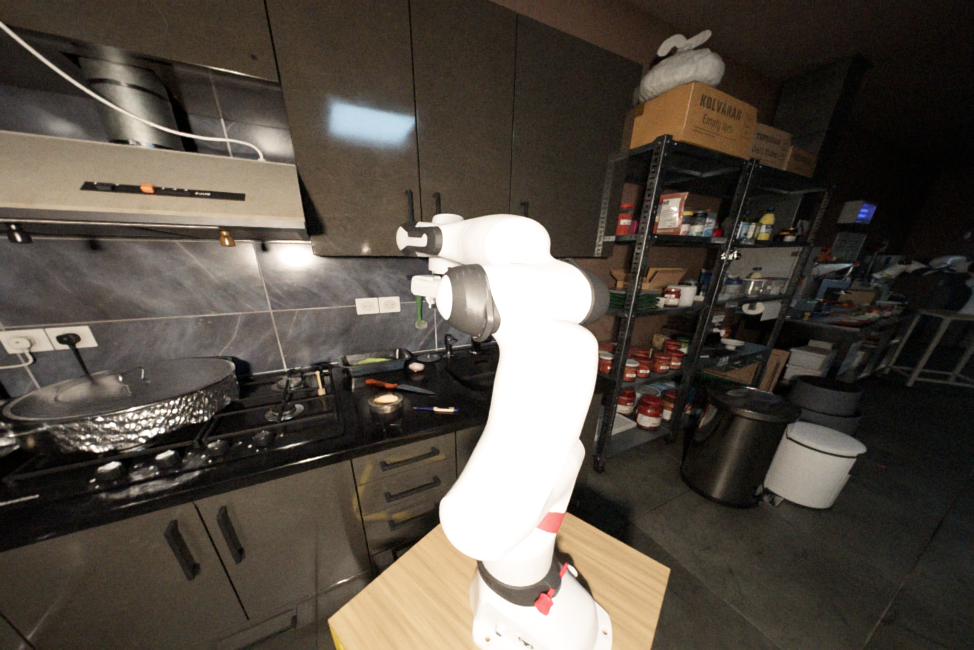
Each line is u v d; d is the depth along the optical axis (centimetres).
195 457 66.4
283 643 89.1
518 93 89.3
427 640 44.7
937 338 249.7
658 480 154.9
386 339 130.2
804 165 166.0
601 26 127.6
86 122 76.5
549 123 96.5
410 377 112.6
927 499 143.0
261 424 79.6
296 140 70.7
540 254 38.1
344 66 70.1
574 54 92.8
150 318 94.2
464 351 144.2
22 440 61.1
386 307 124.7
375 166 79.4
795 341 331.1
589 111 101.3
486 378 143.4
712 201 198.3
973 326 372.0
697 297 164.9
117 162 55.4
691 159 127.7
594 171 110.1
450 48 78.1
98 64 60.9
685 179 154.8
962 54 161.9
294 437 73.9
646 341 217.6
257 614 78.1
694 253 208.3
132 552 60.3
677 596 101.8
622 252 177.2
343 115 73.0
